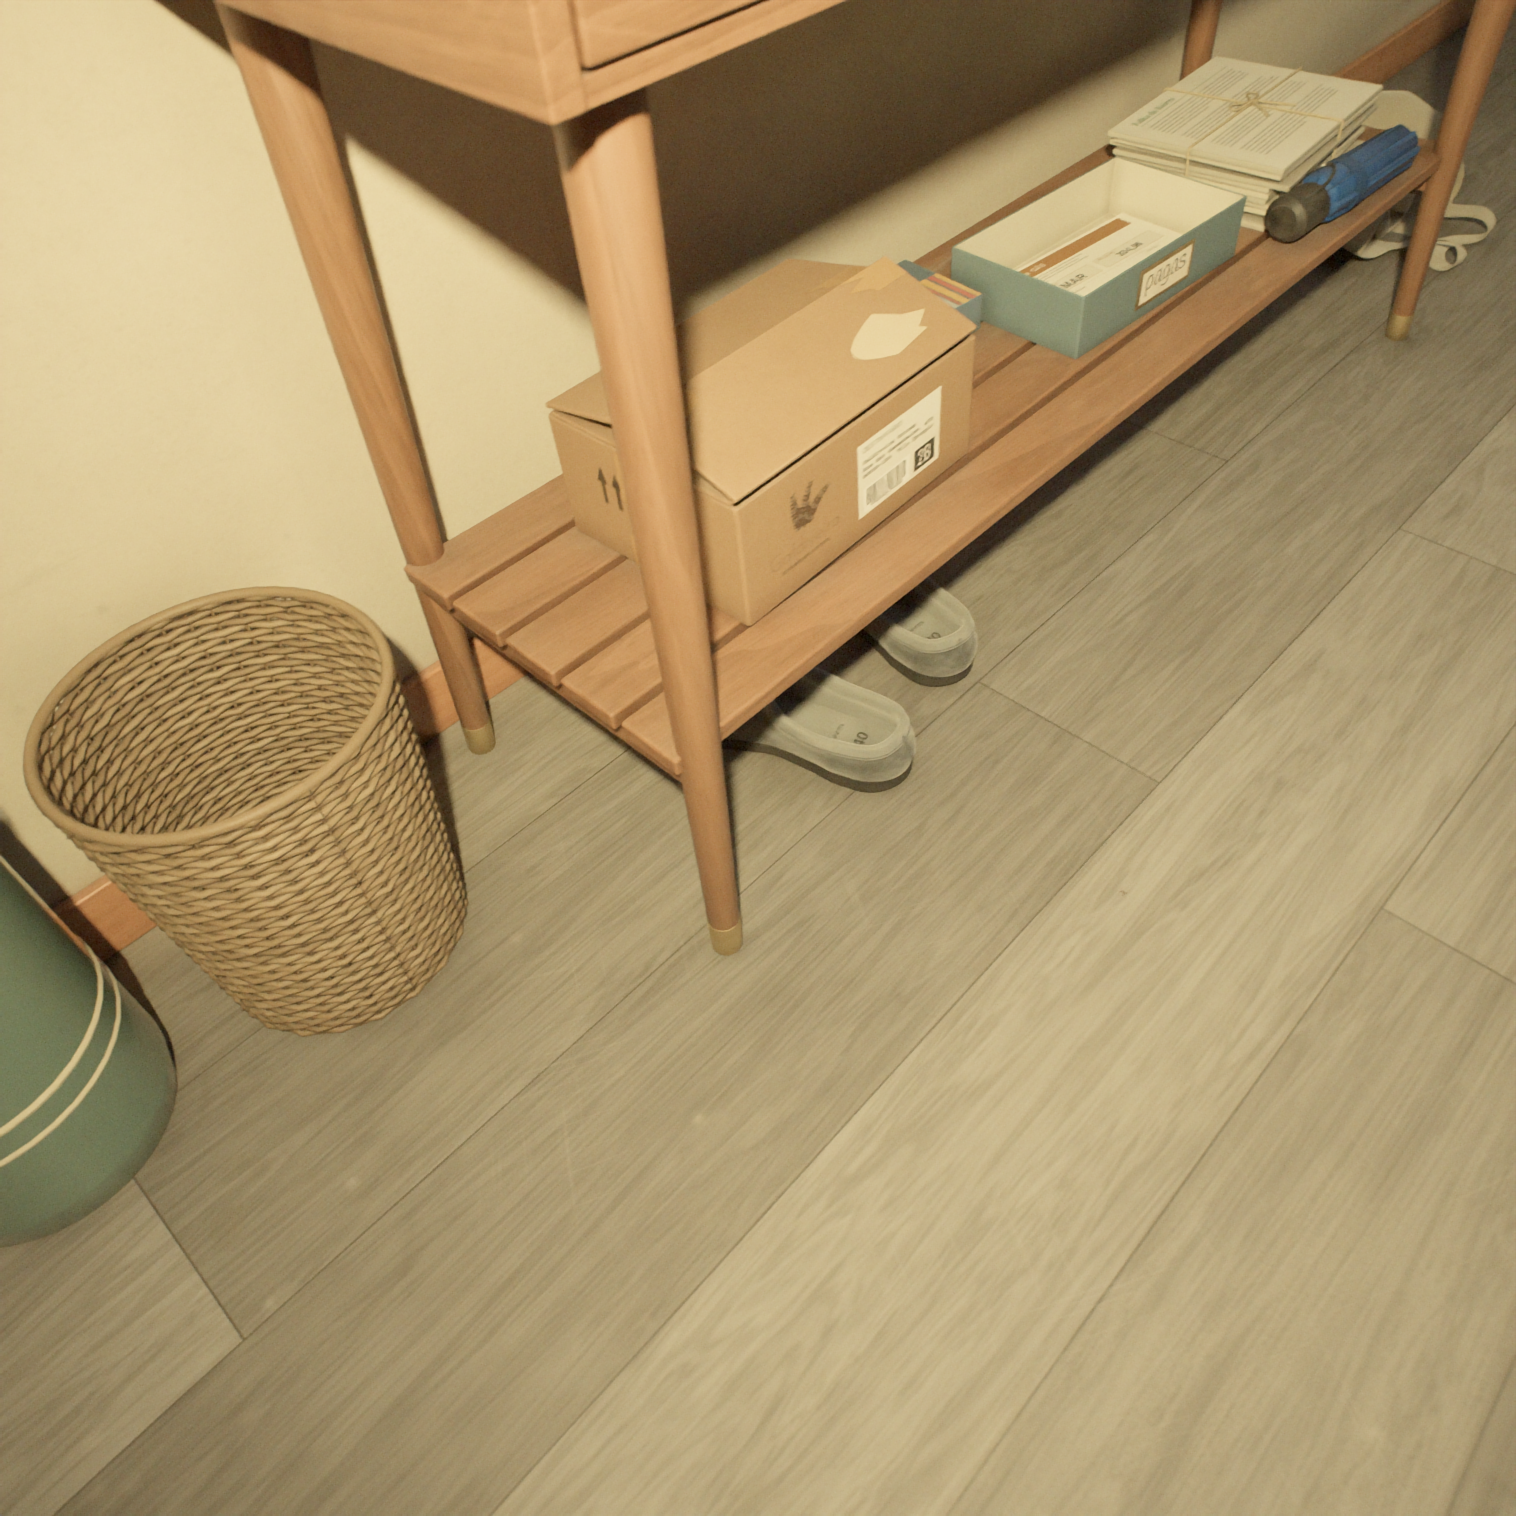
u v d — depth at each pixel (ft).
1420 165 4.266
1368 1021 2.838
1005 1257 2.523
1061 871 3.174
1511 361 4.686
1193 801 3.309
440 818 2.938
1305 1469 2.244
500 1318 2.500
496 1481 2.303
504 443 3.353
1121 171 4.030
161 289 2.508
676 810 3.392
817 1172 2.666
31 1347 2.530
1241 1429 2.290
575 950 3.095
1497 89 6.427
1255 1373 2.352
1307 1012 2.862
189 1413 2.420
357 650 2.825
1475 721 3.449
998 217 4.198
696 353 2.903
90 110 2.273
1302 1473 2.240
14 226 2.272
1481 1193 2.559
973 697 3.628
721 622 2.846
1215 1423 2.299
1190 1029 2.848
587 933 3.128
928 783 3.406
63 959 2.484
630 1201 2.648
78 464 2.553
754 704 2.672
